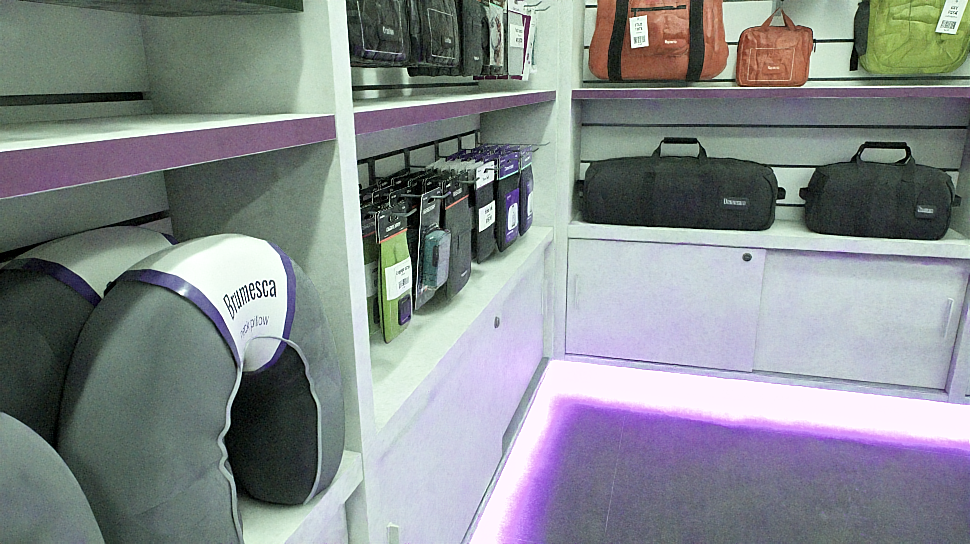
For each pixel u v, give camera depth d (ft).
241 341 1.700
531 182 5.500
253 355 1.813
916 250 5.422
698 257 5.968
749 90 5.438
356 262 2.296
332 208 2.194
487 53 4.357
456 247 3.795
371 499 2.560
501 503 4.891
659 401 6.396
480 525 4.653
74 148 1.196
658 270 6.108
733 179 5.753
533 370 6.117
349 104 2.167
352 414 2.418
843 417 6.053
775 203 5.787
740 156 6.272
